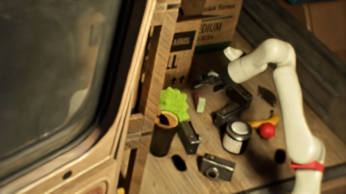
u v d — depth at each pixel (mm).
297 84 1735
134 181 1820
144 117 1659
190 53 2286
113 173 1196
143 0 934
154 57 1541
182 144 2121
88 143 1107
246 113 2332
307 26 2567
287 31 2492
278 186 2044
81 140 1107
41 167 1052
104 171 1164
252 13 2645
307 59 2403
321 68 2339
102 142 1100
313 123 2360
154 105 1647
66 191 1097
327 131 2336
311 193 1651
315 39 2482
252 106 2375
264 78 2547
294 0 2548
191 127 2105
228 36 2621
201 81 1931
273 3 2669
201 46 2579
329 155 2223
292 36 2467
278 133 2271
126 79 1027
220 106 2338
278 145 2215
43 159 1058
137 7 950
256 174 2071
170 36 1512
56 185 1081
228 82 1910
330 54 2408
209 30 2542
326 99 2341
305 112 2408
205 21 2497
